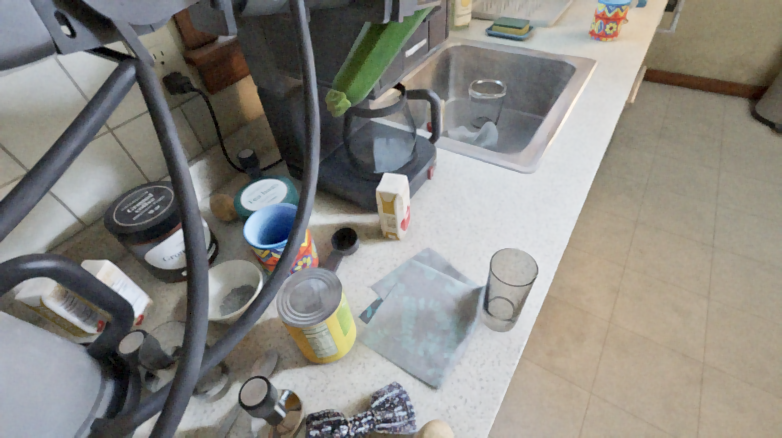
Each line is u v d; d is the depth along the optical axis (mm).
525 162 678
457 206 615
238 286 514
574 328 1384
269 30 458
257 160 628
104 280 440
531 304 480
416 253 552
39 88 442
